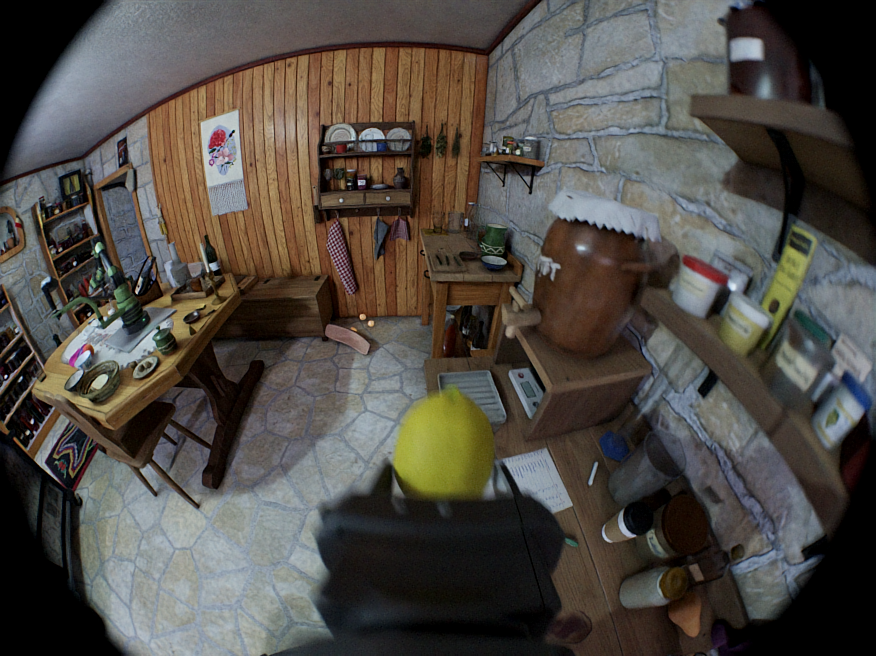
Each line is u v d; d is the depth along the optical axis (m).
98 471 0.571
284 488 1.004
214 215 1.615
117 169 1.039
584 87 0.551
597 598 0.221
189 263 1.782
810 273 0.108
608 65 0.418
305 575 0.670
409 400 1.590
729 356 0.173
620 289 0.358
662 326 0.452
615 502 0.376
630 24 0.269
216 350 1.795
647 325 0.501
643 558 0.256
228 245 1.787
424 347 2.045
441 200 1.868
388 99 1.394
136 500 0.606
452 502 0.101
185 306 1.002
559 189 0.836
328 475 1.113
